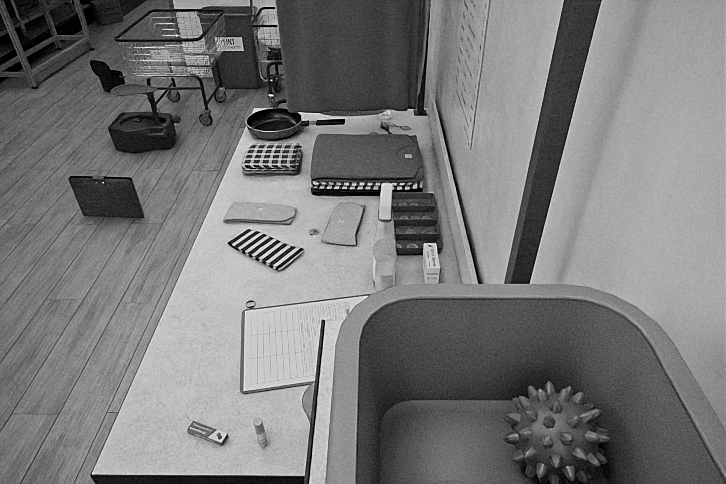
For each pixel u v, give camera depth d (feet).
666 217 1.373
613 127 1.676
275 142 5.935
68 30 18.623
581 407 1.040
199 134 12.418
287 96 5.616
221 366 3.410
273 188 5.151
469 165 4.171
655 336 1.004
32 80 14.601
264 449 2.943
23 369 6.912
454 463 1.133
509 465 1.129
